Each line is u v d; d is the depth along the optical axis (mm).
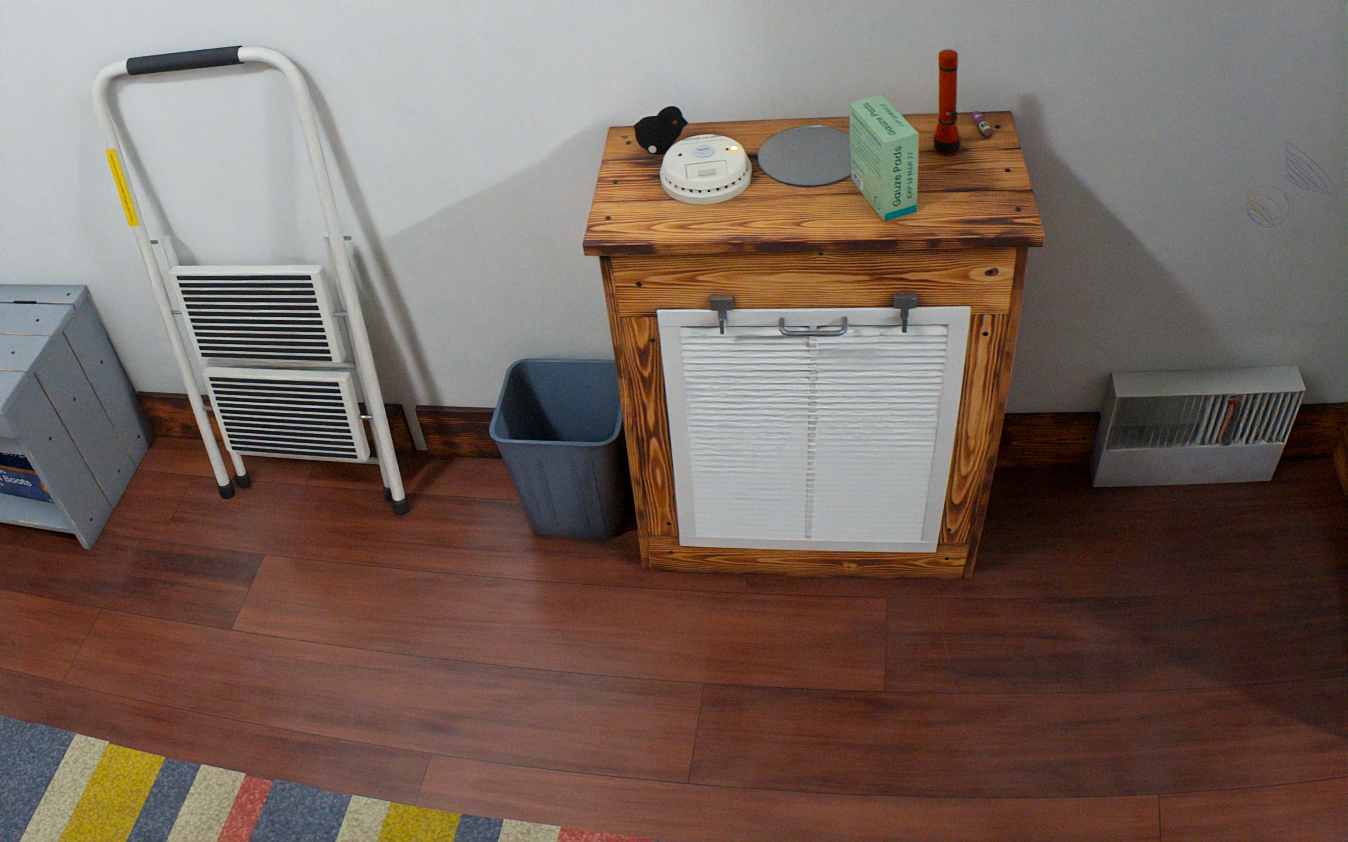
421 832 1675
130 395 2578
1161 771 1286
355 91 1876
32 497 2503
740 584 1870
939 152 1439
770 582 1851
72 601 2309
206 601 2213
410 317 2153
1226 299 1483
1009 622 1607
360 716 1896
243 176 2078
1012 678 1527
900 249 1350
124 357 2538
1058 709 1449
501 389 2035
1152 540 1601
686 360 1623
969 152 1424
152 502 2488
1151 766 1301
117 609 2258
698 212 1509
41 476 2291
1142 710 1379
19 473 2455
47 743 2017
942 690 1563
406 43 1784
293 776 1832
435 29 1750
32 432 2258
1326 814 1079
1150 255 1502
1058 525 1710
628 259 1555
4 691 2153
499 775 1723
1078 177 1483
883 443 1583
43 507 2479
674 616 1864
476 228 1966
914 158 1321
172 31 1928
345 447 2216
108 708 2056
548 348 2080
